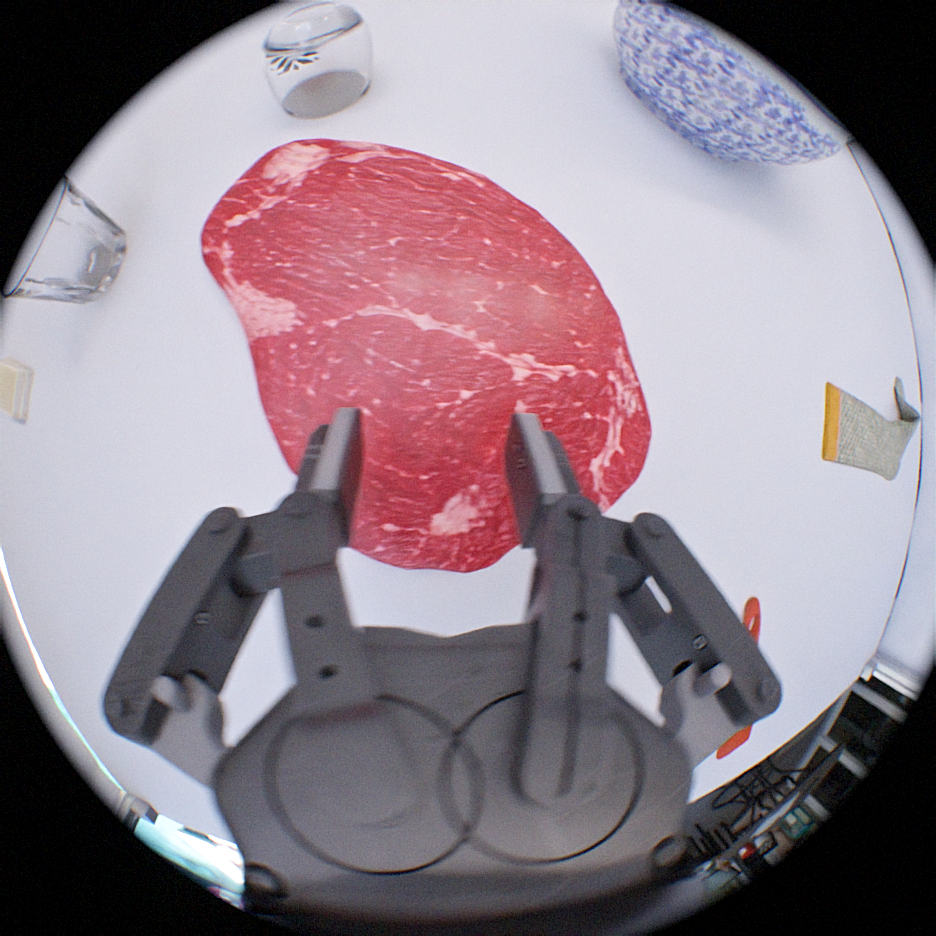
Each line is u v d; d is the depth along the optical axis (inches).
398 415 6.50
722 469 8.43
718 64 3.19
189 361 6.42
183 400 6.50
